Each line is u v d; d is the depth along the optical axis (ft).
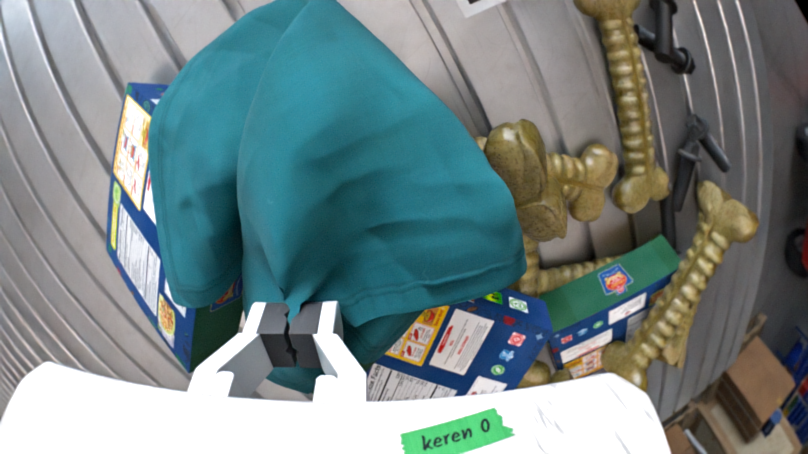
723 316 1.329
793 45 2.902
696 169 0.916
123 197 0.601
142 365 1.018
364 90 0.364
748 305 1.359
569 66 0.733
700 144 0.859
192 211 0.453
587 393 0.248
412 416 0.247
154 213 0.537
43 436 0.175
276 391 1.114
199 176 0.439
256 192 0.372
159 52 0.612
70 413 0.209
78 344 0.955
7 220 0.692
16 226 0.711
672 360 0.829
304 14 0.372
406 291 0.446
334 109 0.358
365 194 0.406
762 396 5.091
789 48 2.959
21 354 0.968
